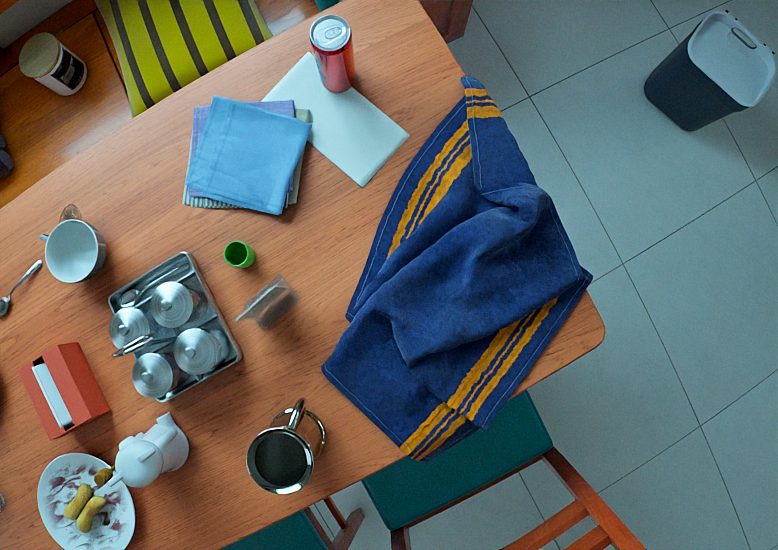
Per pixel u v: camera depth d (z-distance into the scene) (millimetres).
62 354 730
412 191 789
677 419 1520
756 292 1533
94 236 736
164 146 798
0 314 787
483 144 786
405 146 796
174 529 776
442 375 766
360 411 782
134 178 797
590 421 1522
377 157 795
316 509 1516
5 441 782
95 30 1132
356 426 781
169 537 776
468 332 757
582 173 1549
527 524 1512
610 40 1564
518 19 1567
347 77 748
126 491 758
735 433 1517
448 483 1069
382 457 780
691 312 1532
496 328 764
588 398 1524
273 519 777
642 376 1526
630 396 1524
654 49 1563
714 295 1533
